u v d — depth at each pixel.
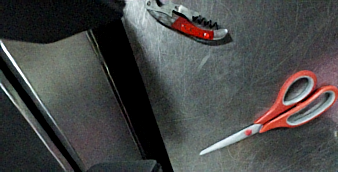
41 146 0.183
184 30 0.236
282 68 0.245
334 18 0.205
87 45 0.233
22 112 0.161
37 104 0.167
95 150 0.224
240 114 0.295
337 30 0.211
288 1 0.205
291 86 0.255
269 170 0.347
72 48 0.207
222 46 0.245
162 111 0.322
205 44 0.248
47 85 0.172
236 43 0.239
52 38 0.051
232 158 0.349
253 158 0.339
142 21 0.248
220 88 0.278
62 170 0.199
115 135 0.269
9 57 0.144
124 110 0.301
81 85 0.214
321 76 0.240
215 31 0.230
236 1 0.215
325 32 0.214
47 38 0.050
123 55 0.320
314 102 0.261
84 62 0.224
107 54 0.272
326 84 0.244
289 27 0.218
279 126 0.283
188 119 0.321
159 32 0.251
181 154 0.371
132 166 0.066
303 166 0.325
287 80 0.247
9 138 0.186
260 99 0.274
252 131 0.300
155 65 0.279
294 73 0.245
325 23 0.209
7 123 0.173
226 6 0.220
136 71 0.364
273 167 0.341
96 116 0.234
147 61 0.278
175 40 0.253
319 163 0.315
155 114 0.329
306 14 0.208
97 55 0.249
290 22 0.216
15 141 0.187
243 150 0.333
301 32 0.219
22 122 0.168
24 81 0.155
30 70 0.157
